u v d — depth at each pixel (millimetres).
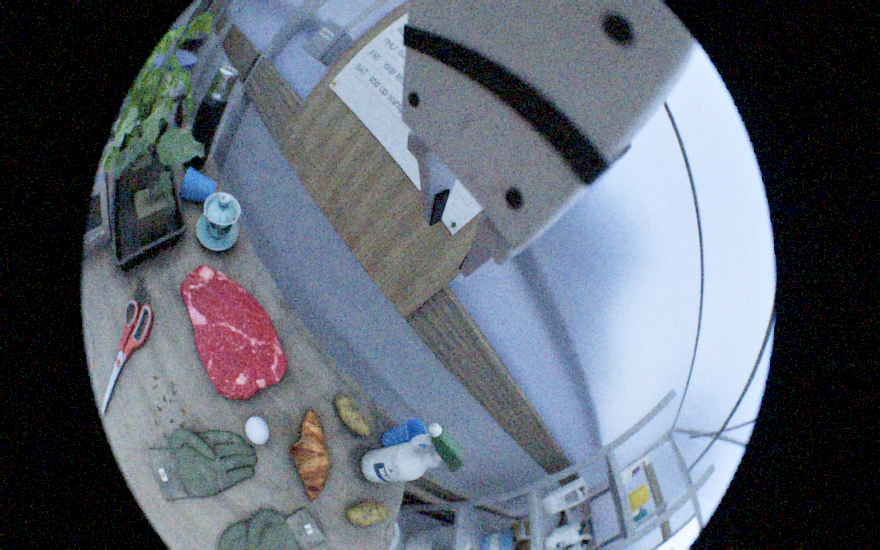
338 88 281
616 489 307
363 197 360
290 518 158
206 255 255
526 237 58
